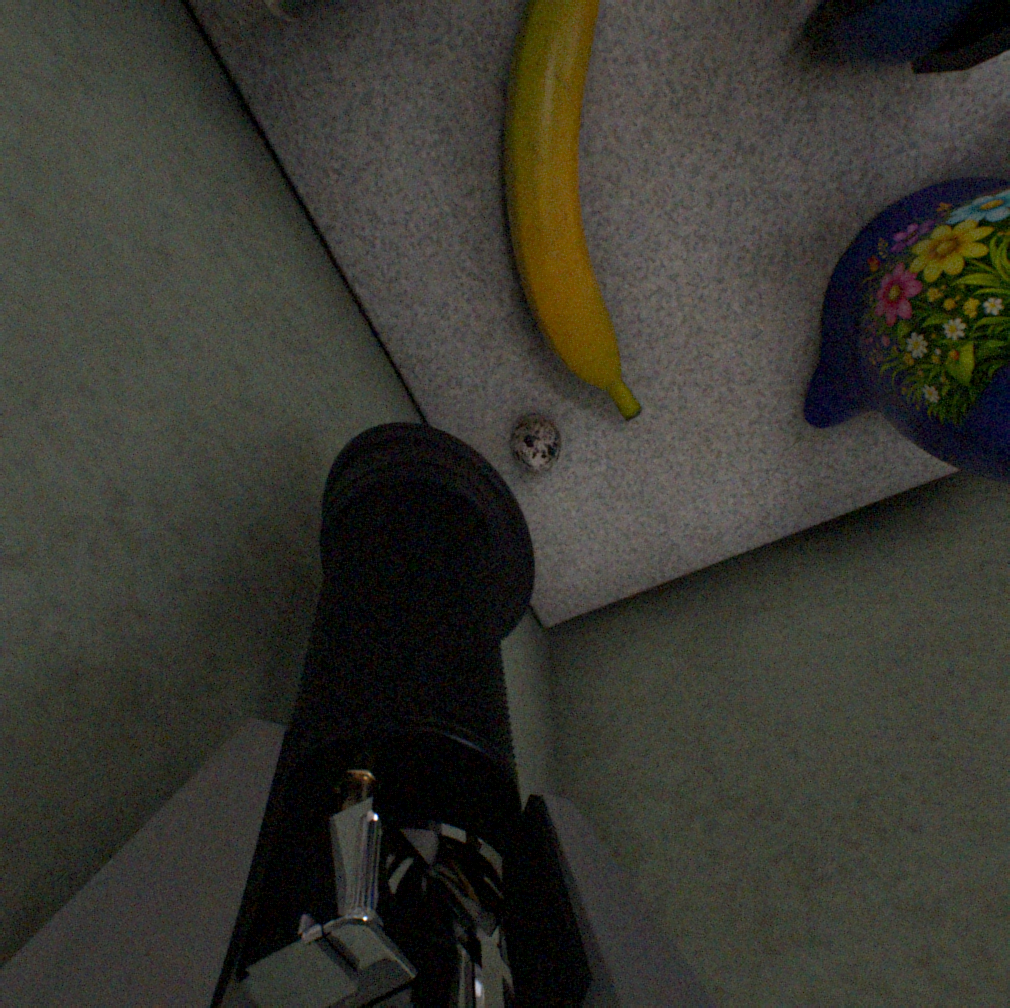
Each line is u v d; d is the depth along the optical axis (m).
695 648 0.374
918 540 0.362
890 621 0.333
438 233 0.313
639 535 0.391
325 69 0.283
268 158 0.297
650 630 0.399
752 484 0.375
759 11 0.275
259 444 0.208
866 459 0.368
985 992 0.228
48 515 0.132
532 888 0.103
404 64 0.282
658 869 0.292
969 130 0.296
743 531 0.390
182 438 0.176
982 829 0.255
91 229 0.174
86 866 0.117
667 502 0.381
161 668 0.143
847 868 0.261
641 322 0.332
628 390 0.331
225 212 0.243
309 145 0.296
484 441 0.363
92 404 0.152
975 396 0.236
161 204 0.207
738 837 0.287
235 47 0.280
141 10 0.244
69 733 0.121
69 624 0.128
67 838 0.115
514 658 0.359
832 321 0.322
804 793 0.289
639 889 0.289
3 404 0.133
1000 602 0.316
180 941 0.066
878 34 0.233
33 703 0.117
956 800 0.264
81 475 0.143
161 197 0.209
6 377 0.136
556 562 0.400
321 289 0.298
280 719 0.172
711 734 0.329
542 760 0.343
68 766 0.119
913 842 0.259
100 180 0.185
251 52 0.281
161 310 0.188
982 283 0.236
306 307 0.277
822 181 0.303
